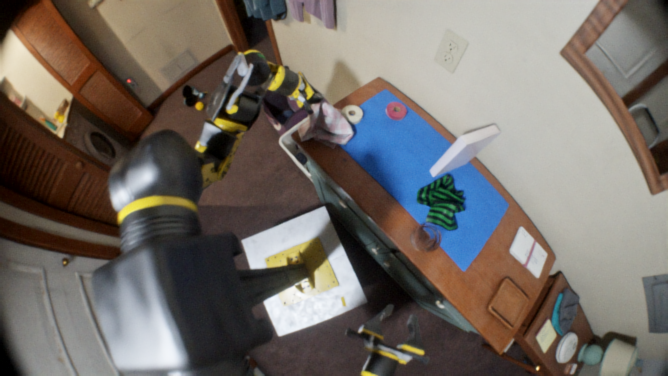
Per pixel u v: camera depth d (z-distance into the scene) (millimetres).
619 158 206
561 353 377
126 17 765
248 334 171
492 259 509
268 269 403
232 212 1370
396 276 1070
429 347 1111
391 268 1008
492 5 267
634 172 176
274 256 831
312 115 516
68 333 190
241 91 314
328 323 1168
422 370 1058
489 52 362
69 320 225
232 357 137
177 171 178
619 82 132
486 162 612
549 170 415
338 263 838
